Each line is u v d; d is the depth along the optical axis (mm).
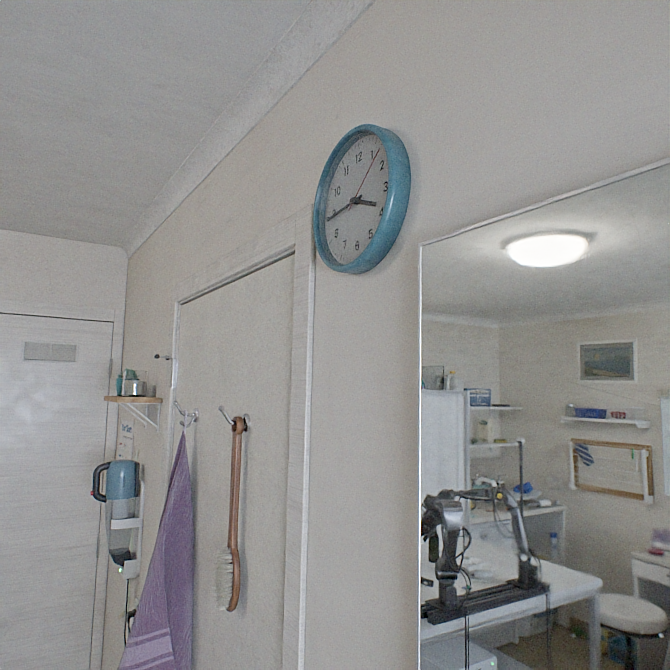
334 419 838
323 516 844
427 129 697
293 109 1061
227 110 1256
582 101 503
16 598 2179
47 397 2297
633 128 459
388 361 730
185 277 1648
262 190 1167
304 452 890
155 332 1937
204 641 1270
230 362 1265
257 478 1081
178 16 952
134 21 967
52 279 2353
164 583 1284
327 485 841
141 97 1220
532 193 545
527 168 553
